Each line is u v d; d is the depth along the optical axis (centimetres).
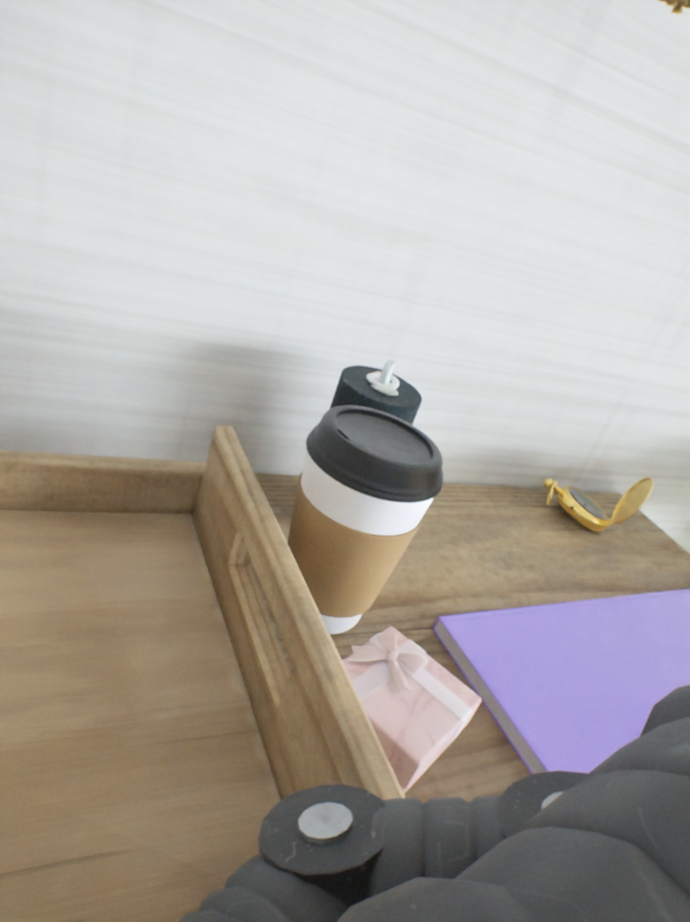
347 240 38.4
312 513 29.9
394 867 6.4
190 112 31.8
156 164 32.5
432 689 28.2
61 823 21.6
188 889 21.1
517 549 47.0
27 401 36.8
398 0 32.4
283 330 40.1
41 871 20.2
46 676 26.0
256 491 30.6
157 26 29.5
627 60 38.4
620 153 41.8
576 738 31.6
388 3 32.3
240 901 6.1
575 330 48.8
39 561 31.0
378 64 33.7
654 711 5.7
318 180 35.8
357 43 32.8
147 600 31.0
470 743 30.7
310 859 6.5
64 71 29.2
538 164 40.1
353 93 34.0
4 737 23.4
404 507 28.8
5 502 33.1
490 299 44.4
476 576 42.5
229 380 40.7
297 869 6.4
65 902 19.8
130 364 37.8
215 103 32.0
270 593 26.7
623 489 62.3
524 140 38.9
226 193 34.5
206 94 31.6
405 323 43.0
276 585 26.2
